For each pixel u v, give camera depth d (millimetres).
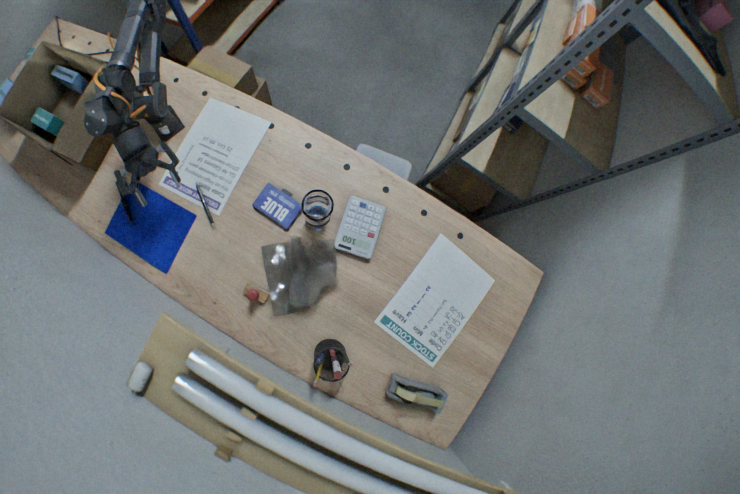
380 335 768
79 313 424
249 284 761
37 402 223
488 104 1182
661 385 328
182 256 783
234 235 788
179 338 355
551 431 511
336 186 798
